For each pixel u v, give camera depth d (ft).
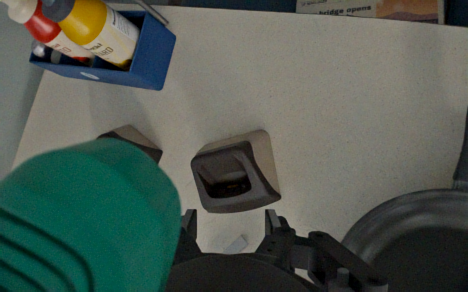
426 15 1.995
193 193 1.411
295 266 0.600
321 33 1.299
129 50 1.408
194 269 0.315
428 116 1.085
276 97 1.329
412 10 2.037
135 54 1.395
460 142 1.030
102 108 1.744
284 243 0.522
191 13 1.603
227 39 1.485
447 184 1.025
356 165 1.152
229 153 1.146
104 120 1.721
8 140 3.175
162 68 1.557
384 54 1.182
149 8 1.403
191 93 1.516
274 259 0.452
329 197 1.170
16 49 3.028
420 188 1.057
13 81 3.081
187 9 1.619
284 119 1.296
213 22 1.536
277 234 0.598
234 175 1.245
